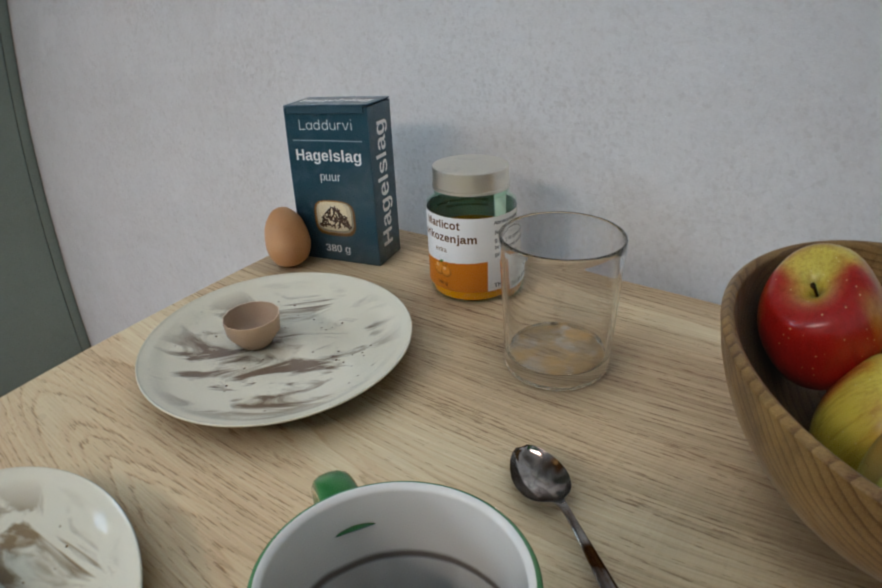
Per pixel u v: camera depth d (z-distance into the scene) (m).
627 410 0.350
